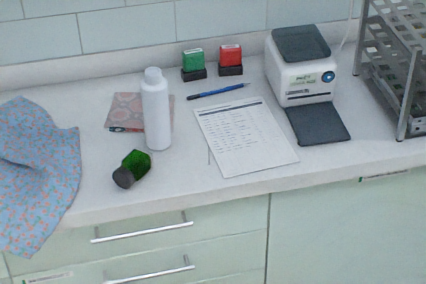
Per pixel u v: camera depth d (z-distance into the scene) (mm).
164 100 1241
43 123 1363
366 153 1306
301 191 1335
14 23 1372
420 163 1327
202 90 1458
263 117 1384
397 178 1379
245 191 1259
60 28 1403
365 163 1289
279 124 1372
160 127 1272
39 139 1318
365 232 1467
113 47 1461
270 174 1263
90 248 1294
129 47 1471
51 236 1250
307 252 1462
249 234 1379
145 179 1254
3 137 1287
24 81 1453
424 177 1398
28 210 1178
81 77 1481
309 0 1505
